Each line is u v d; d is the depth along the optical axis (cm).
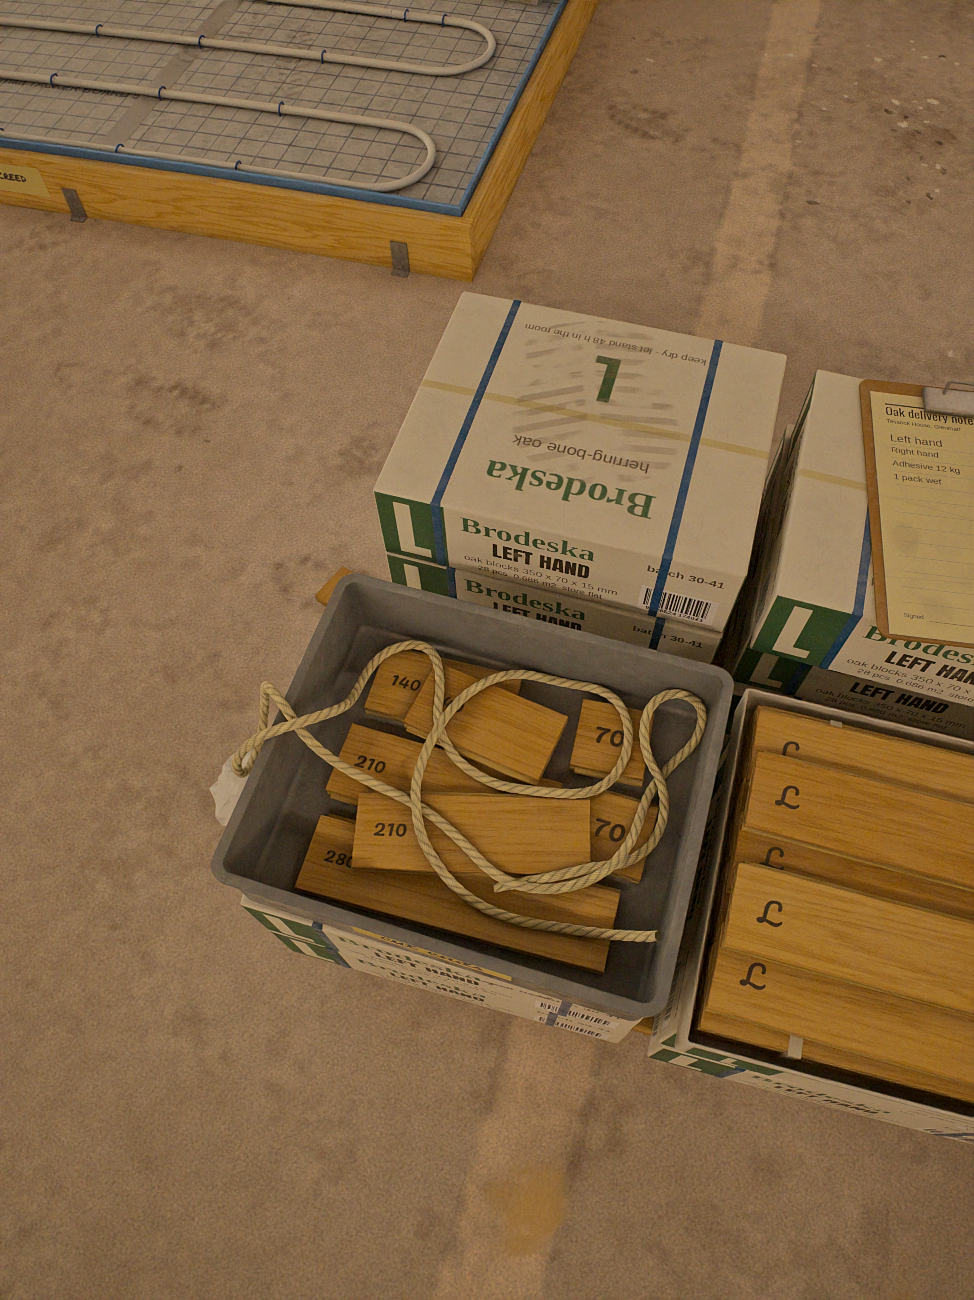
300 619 126.6
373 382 147.6
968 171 173.5
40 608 128.0
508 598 100.5
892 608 82.9
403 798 82.1
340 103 177.2
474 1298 88.9
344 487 137.5
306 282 159.3
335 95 178.6
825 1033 70.4
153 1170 94.6
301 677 82.8
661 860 83.1
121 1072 99.2
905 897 75.3
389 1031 101.2
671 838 84.0
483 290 157.7
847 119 181.7
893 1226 91.2
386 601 89.1
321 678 87.3
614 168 173.9
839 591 84.3
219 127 174.1
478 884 80.8
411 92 178.6
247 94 179.4
